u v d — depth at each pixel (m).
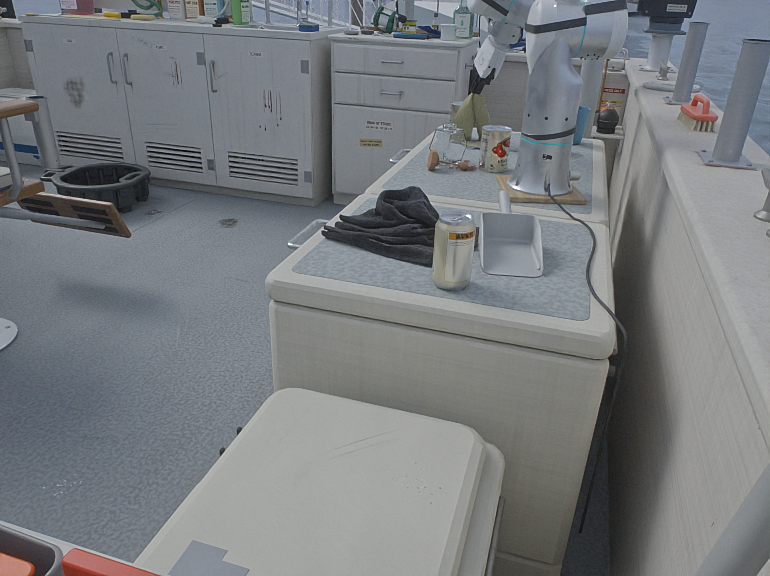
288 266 1.079
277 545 0.735
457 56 2.759
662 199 1.390
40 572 0.302
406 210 1.177
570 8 1.301
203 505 0.787
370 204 1.393
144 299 2.243
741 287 0.691
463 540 0.771
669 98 1.893
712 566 0.447
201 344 1.982
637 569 1.016
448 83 2.810
